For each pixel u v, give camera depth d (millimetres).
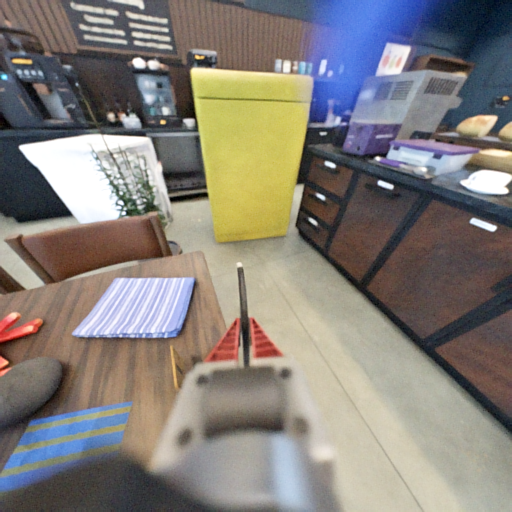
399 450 768
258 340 147
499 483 707
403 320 1086
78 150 1202
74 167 1297
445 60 3302
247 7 2091
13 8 1566
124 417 291
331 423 828
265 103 1182
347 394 914
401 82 1073
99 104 2115
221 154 1322
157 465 57
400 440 791
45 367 310
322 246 1608
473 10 3152
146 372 341
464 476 718
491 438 804
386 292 1145
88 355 360
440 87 1071
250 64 2417
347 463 736
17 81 1485
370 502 665
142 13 1828
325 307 1301
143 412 297
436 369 1011
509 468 738
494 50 3359
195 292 485
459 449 775
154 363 352
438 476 717
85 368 343
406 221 942
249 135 1281
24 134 1607
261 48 2361
